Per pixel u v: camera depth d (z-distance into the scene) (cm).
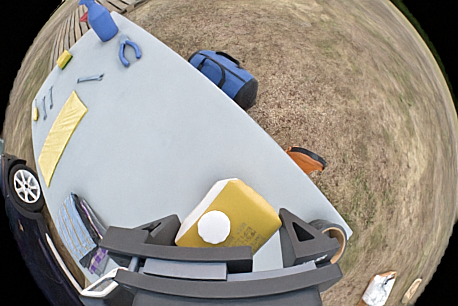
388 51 147.4
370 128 115.5
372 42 143.9
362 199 105.0
